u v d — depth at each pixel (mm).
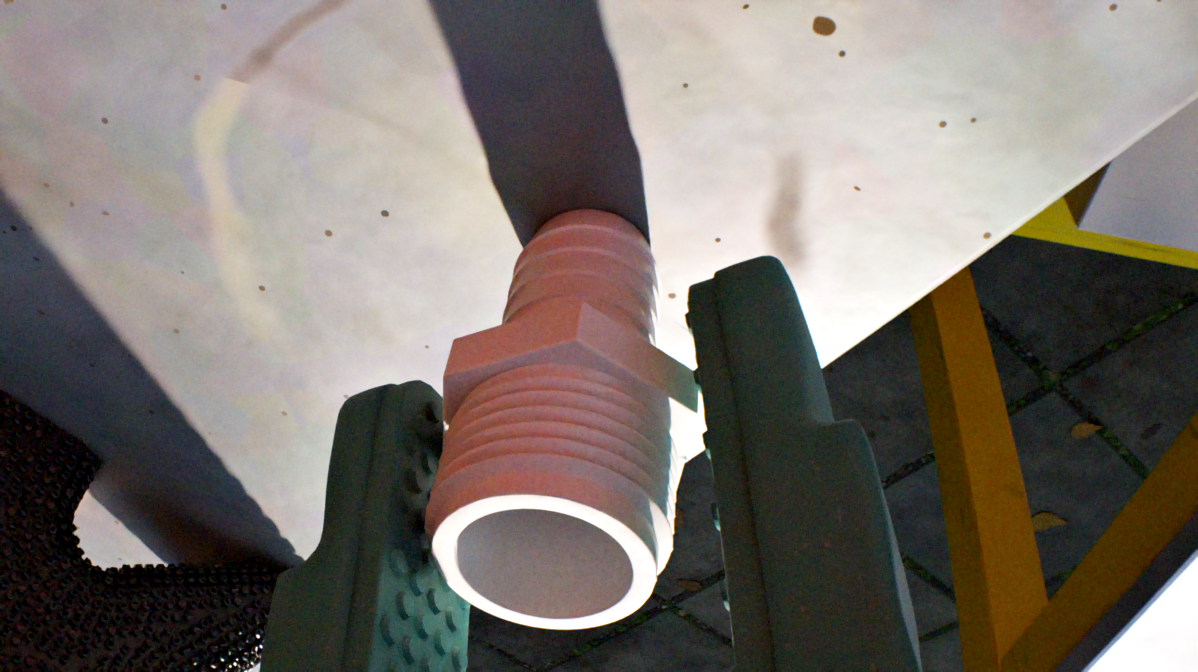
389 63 122
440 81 122
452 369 112
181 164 142
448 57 119
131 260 160
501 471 99
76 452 198
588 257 122
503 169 130
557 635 1760
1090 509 1206
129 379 183
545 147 126
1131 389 1050
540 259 126
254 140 136
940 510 1287
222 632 201
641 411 104
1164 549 328
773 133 115
